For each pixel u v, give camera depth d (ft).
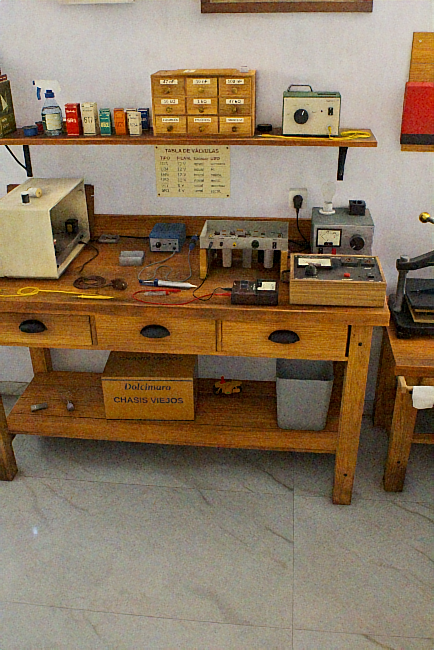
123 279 6.871
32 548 7.227
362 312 6.316
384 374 8.752
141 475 8.338
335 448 7.710
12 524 7.566
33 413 8.458
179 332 6.830
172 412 8.145
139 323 6.833
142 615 6.412
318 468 8.404
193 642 6.126
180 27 7.213
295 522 7.543
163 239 7.747
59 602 6.559
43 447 8.883
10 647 6.080
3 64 7.634
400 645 6.039
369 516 7.602
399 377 6.916
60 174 8.243
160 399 8.054
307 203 8.058
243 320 6.500
